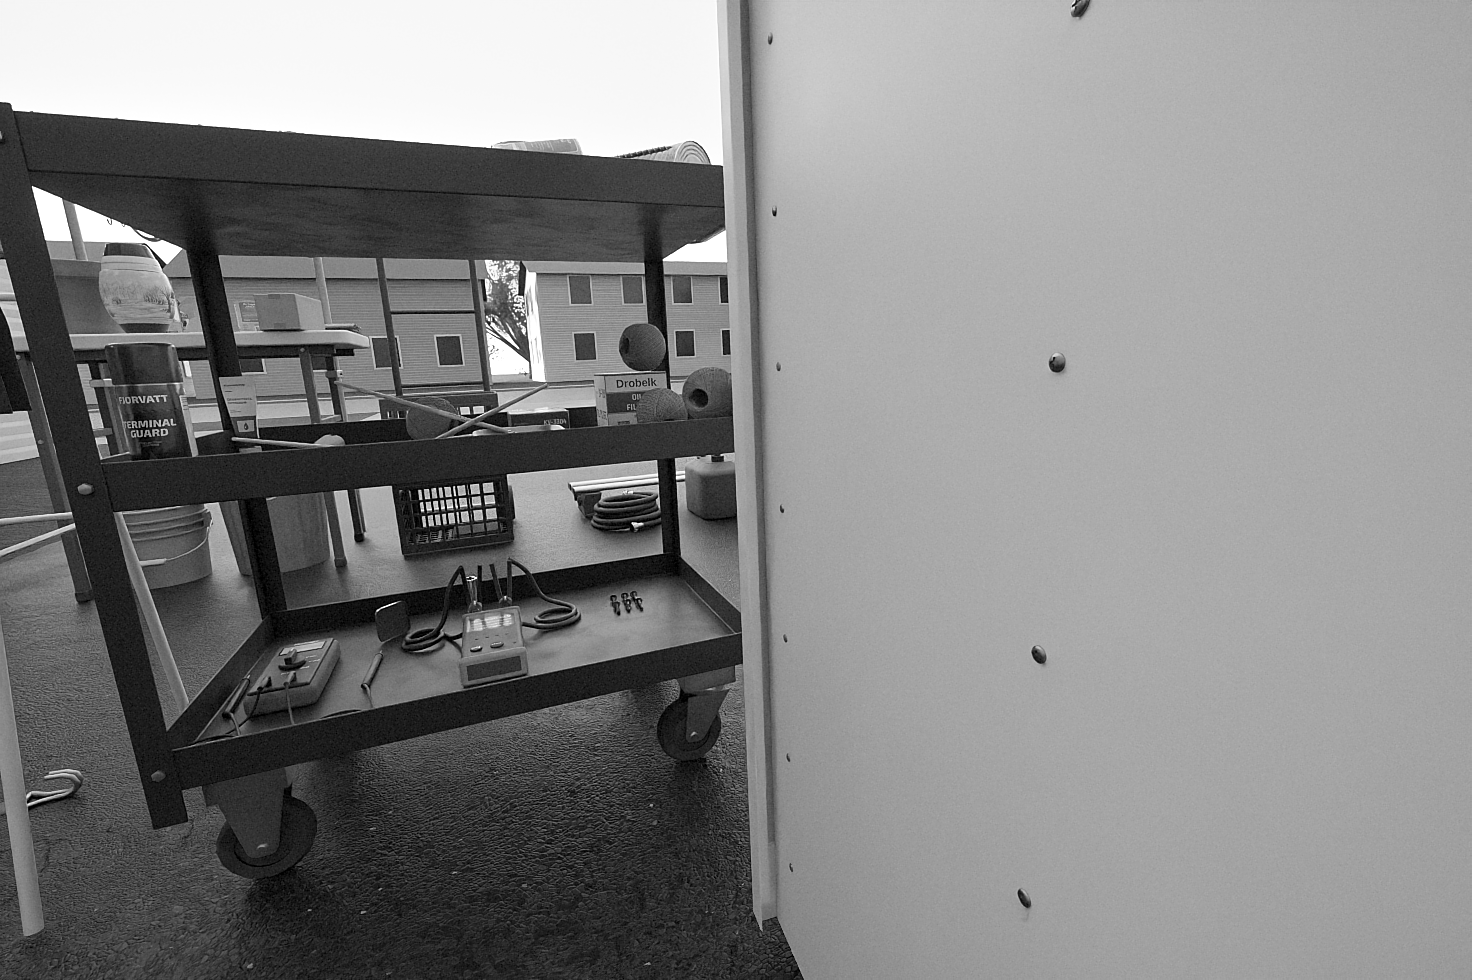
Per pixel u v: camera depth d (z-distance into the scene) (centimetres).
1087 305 21.3
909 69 29.5
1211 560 18.1
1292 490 15.9
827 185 38.4
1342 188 14.4
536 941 67.0
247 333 181.4
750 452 53.4
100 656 143.0
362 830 84.5
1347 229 14.4
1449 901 13.8
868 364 35.7
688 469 253.8
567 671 81.5
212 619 162.4
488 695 78.3
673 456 81.8
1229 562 17.6
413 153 65.7
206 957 66.9
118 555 62.3
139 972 65.5
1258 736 17.3
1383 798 14.8
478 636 93.8
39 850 83.5
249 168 61.1
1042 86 22.2
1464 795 13.4
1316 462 15.4
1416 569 13.8
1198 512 18.3
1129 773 21.5
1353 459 14.7
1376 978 15.3
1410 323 13.5
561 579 122.8
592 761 97.1
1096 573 22.0
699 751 95.8
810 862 53.2
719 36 48.8
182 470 63.2
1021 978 28.1
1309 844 16.4
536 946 66.4
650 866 76.3
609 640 99.9
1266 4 15.5
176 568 191.2
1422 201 13.2
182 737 74.1
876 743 39.3
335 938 68.4
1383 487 14.2
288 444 85.6
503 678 88.5
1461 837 13.5
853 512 39.3
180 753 67.4
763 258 50.0
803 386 44.9
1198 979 19.8
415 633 102.6
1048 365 23.1
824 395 41.7
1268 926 17.6
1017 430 25.0
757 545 55.2
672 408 94.3
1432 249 13.1
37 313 57.2
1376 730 14.8
